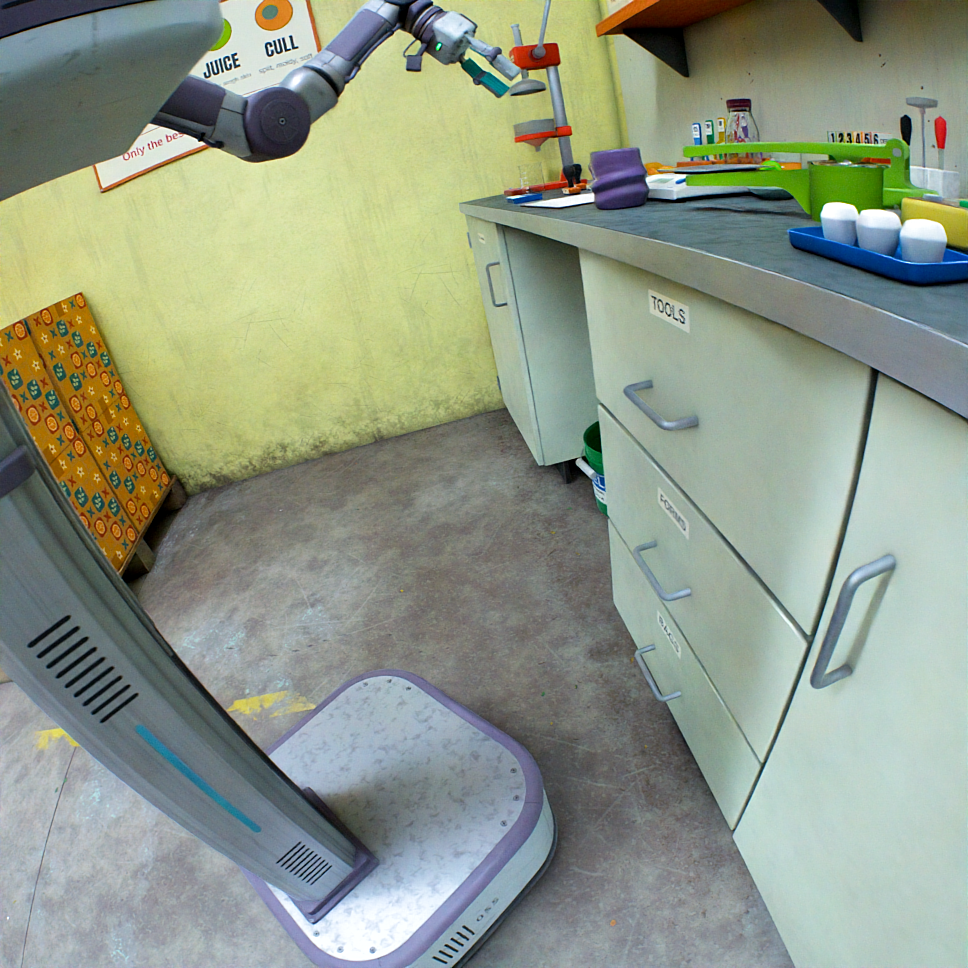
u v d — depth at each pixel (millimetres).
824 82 789
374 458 2161
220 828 421
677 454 610
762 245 401
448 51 646
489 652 1225
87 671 308
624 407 751
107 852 850
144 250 1665
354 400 2173
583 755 958
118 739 333
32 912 688
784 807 499
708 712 699
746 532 489
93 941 661
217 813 416
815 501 366
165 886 791
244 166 1606
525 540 1547
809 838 445
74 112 224
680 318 503
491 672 1174
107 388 1736
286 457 2241
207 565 1737
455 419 2313
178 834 897
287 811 488
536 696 1097
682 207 686
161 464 2056
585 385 1572
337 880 568
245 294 1851
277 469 2261
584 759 950
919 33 520
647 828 807
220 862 843
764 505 444
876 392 275
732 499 502
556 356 1506
